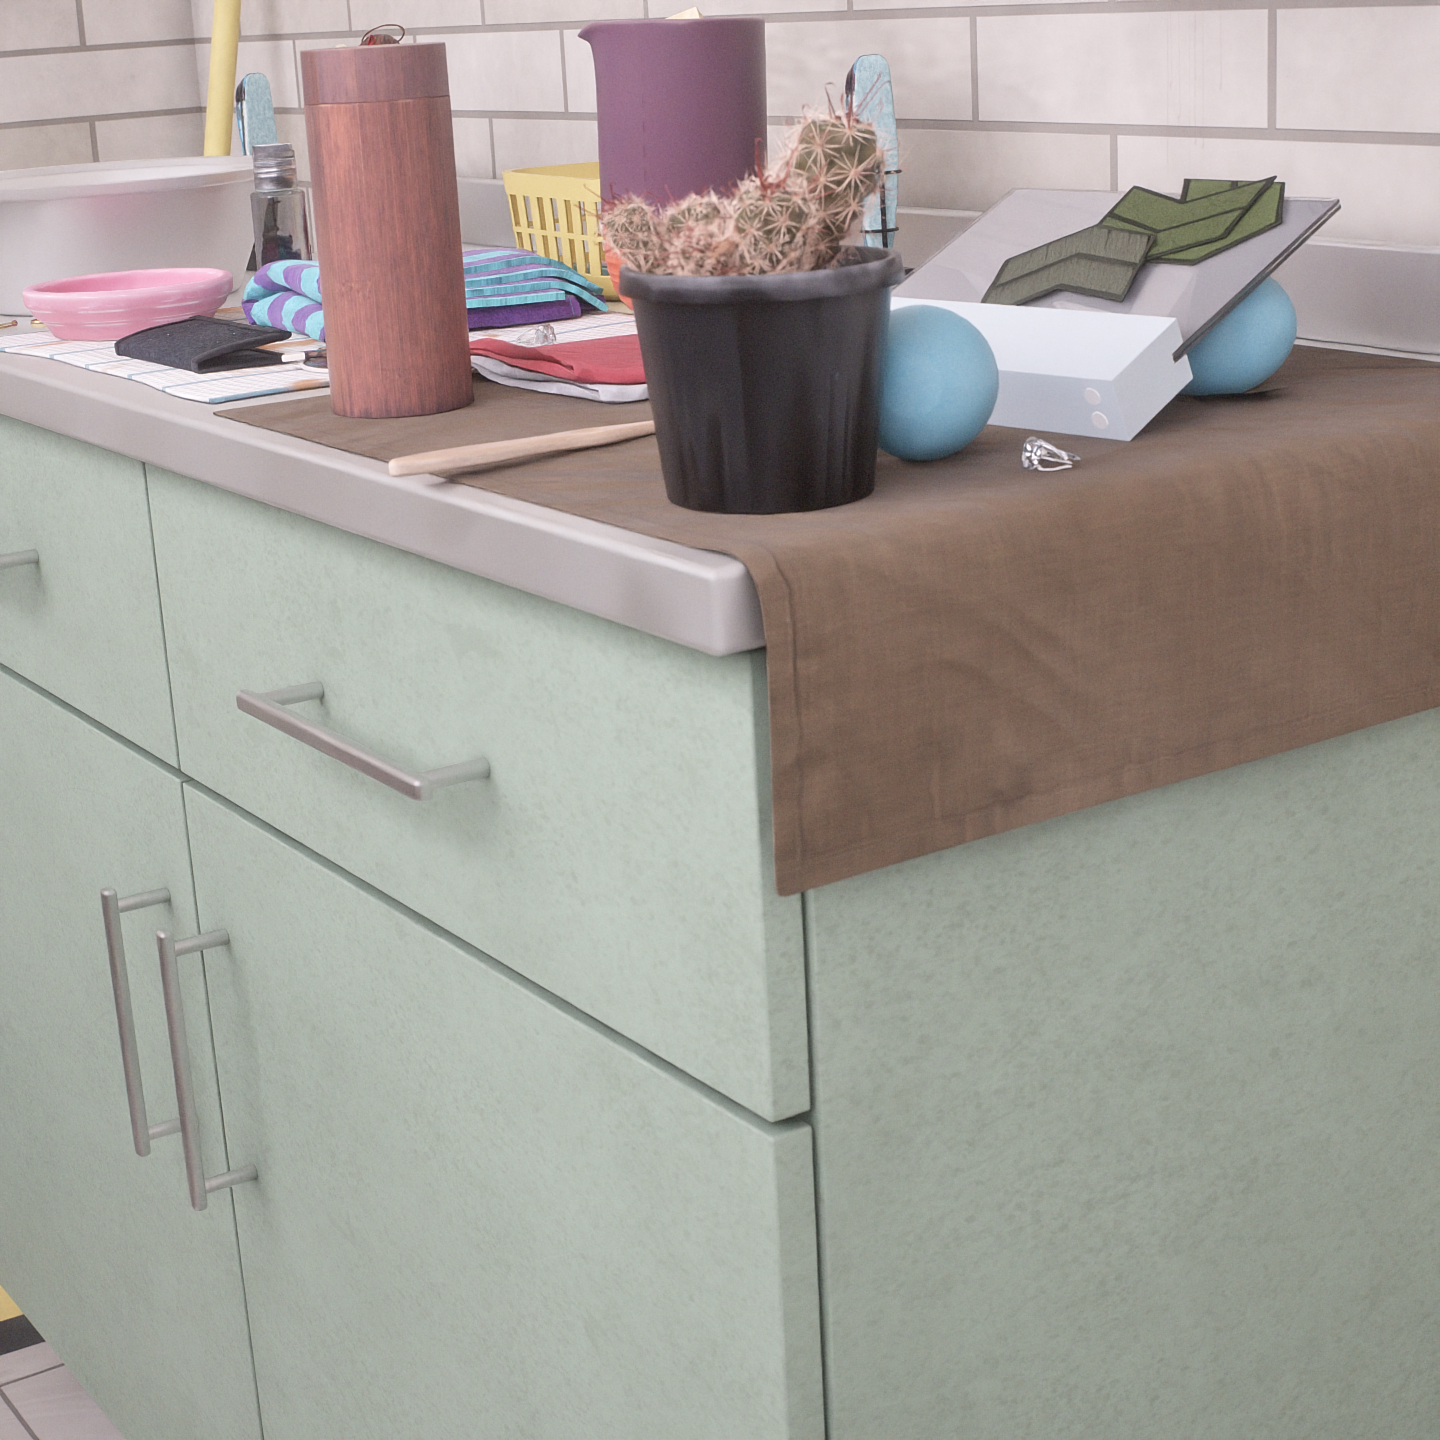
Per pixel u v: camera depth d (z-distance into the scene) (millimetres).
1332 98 1187
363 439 1064
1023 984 931
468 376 1135
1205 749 929
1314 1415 1091
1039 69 1356
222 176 1578
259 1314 1402
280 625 1166
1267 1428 1074
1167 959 973
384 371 1108
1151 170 1300
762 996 866
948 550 842
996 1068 933
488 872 1031
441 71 1093
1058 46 1340
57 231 1555
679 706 874
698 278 837
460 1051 1092
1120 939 956
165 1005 1307
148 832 1391
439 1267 1163
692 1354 965
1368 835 1026
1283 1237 1051
